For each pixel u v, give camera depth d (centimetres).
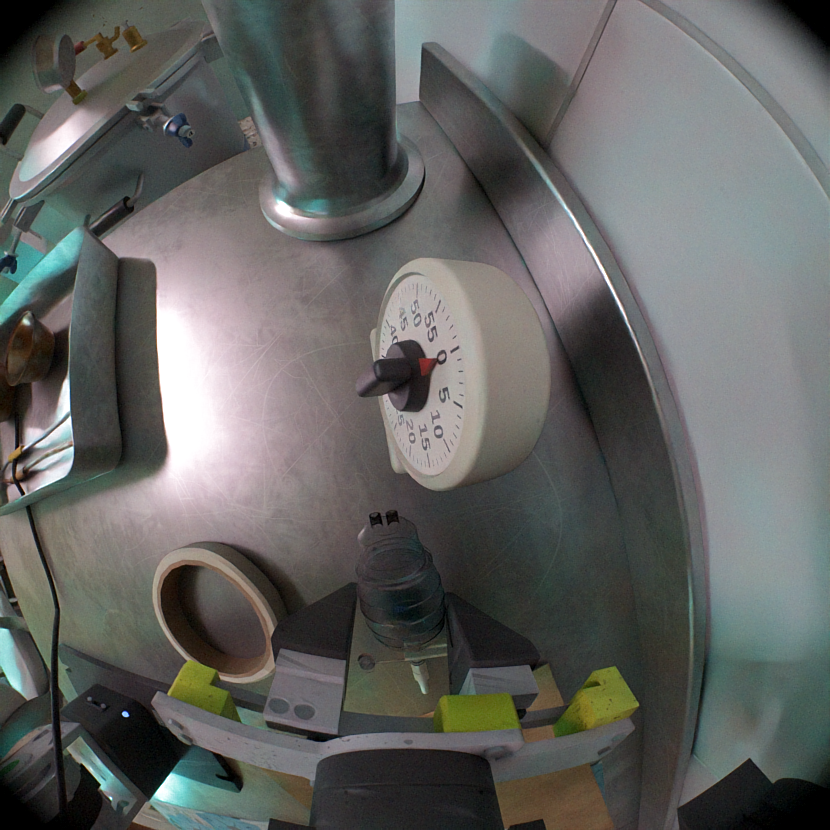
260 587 14.9
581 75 7.6
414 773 5.3
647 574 14.8
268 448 16.9
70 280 16.1
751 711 6.5
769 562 7.4
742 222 5.6
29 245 68.2
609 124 8.3
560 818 14.6
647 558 14.7
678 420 11.5
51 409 16.3
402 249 17.9
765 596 7.5
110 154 18.7
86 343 13.5
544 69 8.9
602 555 17.0
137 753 10.1
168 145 24.5
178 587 16.0
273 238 17.7
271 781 14.7
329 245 17.8
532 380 9.2
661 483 12.5
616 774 15.4
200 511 16.5
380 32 6.8
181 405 16.9
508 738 6.5
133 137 19.4
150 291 17.3
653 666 14.7
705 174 6.0
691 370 10.6
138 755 10.0
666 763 11.5
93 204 23.2
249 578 14.8
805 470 5.7
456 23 10.8
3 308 12.3
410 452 13.2
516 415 9.3
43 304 15.8
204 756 13.8
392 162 15.9
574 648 16.5
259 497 16.7
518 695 8.7
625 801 14.9
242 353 17.2
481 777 5.6
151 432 16.7
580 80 7.8
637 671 16.4
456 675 11.1
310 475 16.9
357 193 16.1
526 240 16.5
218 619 16.0
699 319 9.3
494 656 10.1
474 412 8.9
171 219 17.7
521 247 17.4
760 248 5.4
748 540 8.7
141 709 13.5
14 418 15.9
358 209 16.9
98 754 7.5
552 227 13.7
